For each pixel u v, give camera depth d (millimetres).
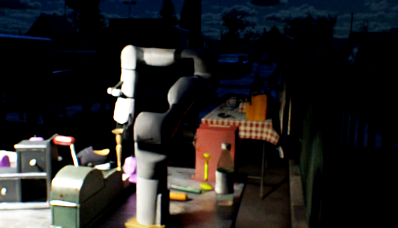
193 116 6640
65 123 5673
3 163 1536
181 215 1224
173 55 1427
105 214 1216
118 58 7694
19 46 13766
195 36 6451
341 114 1384
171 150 5157
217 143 1535
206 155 1439
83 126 5425
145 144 1116
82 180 1069
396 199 674
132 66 1496
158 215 1109
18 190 1239
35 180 1303
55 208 1071
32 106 5804
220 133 1527
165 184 1121
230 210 1274
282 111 3328
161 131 1060
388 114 733
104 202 1208
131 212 1237
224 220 1195
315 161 2164
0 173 1237
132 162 1444
